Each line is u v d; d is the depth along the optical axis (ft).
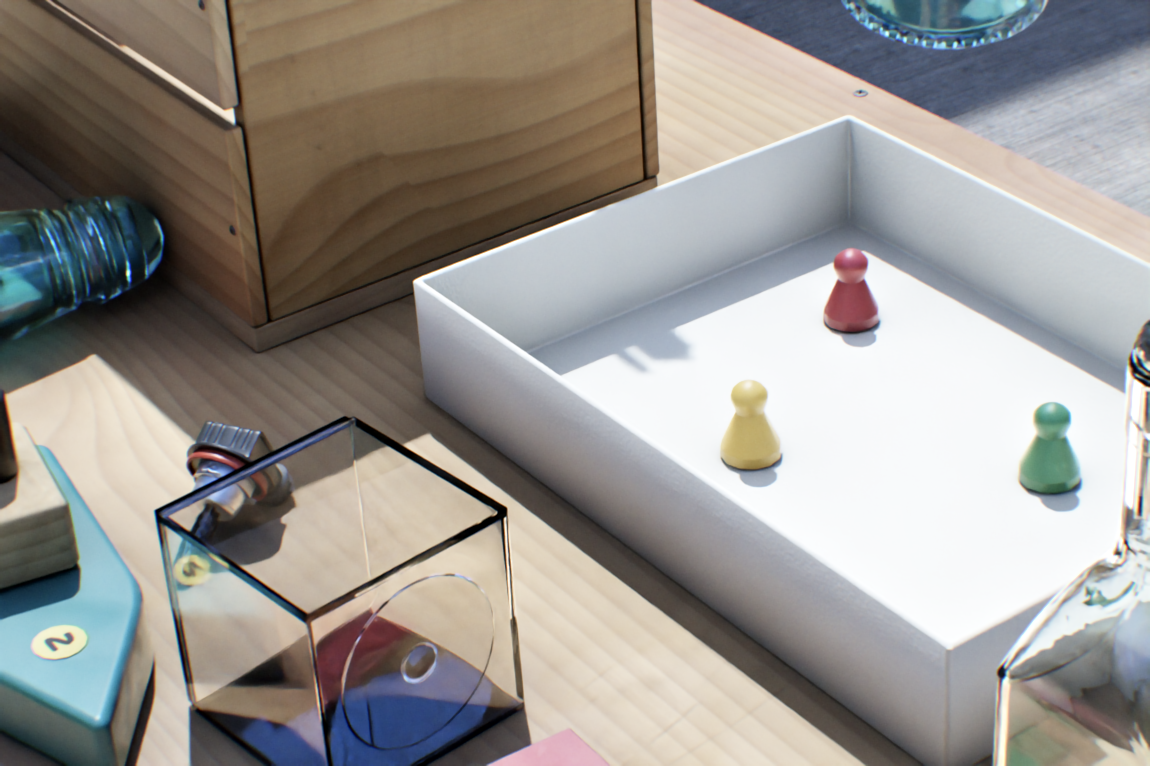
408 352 3.287
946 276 3.357
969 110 9.361
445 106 3.315
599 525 2.925
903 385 3.132
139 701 2.661
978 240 3.282
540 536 2.918
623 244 3.273
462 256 3.440
